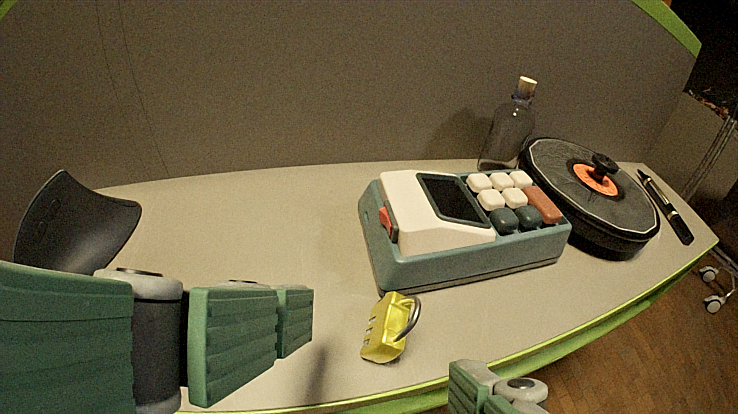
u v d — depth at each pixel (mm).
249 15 150
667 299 1013
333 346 134
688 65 248
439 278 157
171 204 192
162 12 126
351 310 151
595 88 256
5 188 133
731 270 844
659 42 218
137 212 176
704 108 1224
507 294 168
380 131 243
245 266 162
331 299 154
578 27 201
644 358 789
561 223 180
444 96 232
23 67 85
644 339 854
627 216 192
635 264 199
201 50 155
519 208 173
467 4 177
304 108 210
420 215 149
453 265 153
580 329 153
